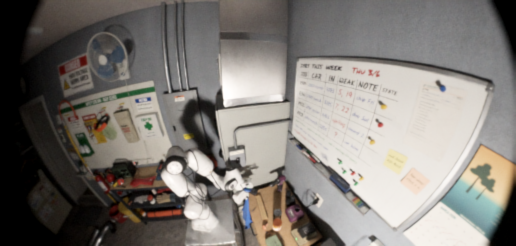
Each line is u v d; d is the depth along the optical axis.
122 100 0.900
